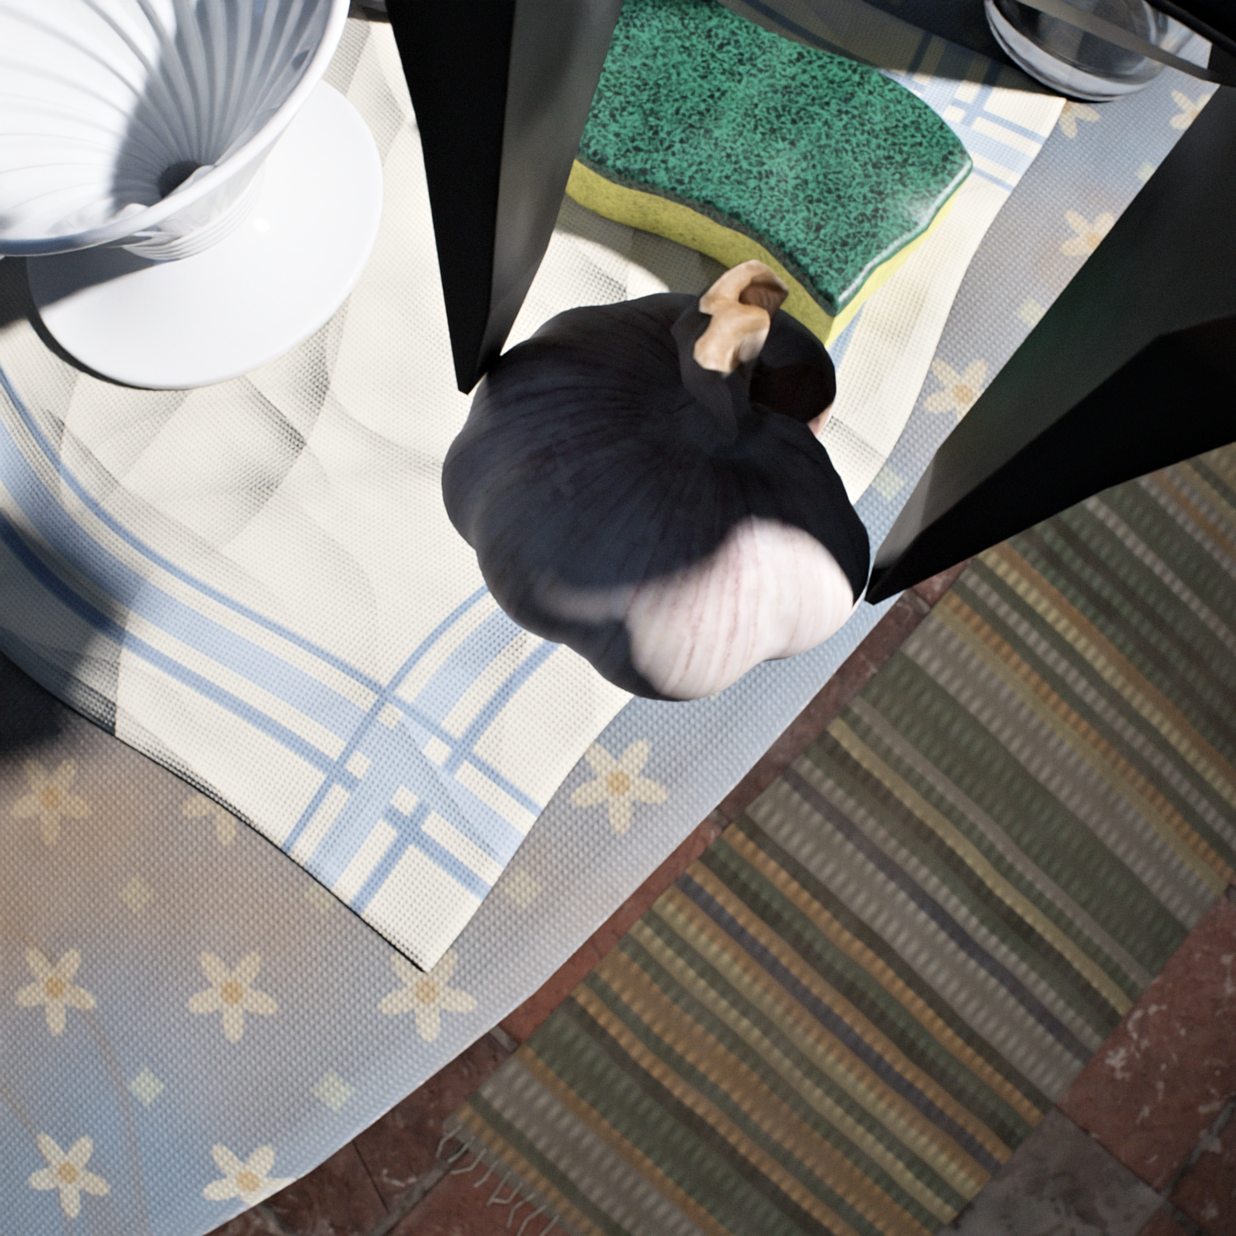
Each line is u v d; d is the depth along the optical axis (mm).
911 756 1172
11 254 214
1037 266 320
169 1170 260
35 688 284
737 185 291
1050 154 328
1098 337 121
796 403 162
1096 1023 1122
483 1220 1063
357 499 297
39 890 273
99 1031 267
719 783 291
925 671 1190
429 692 288
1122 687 1195
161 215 216
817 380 159
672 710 290
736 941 1127
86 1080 264
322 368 304
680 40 301
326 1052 269
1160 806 1169
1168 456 116
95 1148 260
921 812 1160
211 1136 263
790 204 291
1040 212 324
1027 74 335
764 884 1140
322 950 274
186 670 286
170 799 280
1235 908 1154
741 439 143
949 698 1185
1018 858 1154
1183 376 108
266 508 296
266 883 277
